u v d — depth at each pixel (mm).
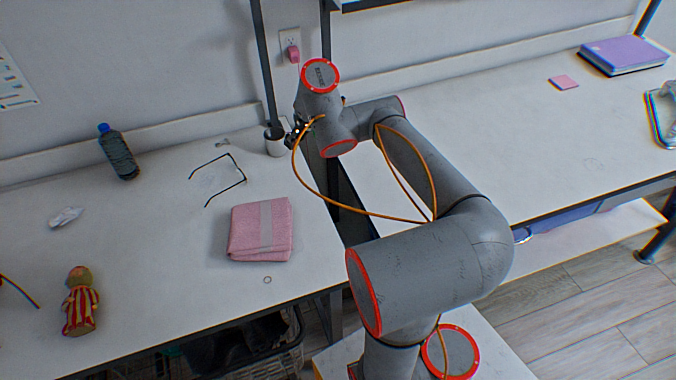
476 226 537
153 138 1377
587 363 1741
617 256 2077
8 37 1059
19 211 1245
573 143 1382
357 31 1389
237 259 1089
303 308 1934
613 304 1910
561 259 1793
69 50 1128
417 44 1510
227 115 1412
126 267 1107
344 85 1493
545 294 1951
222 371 1118
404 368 674
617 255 2081
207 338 1401
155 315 1015
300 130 1012
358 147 1394
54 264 1119
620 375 1706
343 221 1957
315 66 848
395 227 1172
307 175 1314
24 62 1111
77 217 1224
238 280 1073
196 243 1153
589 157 1337
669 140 1347
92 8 1077
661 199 2310
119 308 1030
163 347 982
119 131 1347
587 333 1824
